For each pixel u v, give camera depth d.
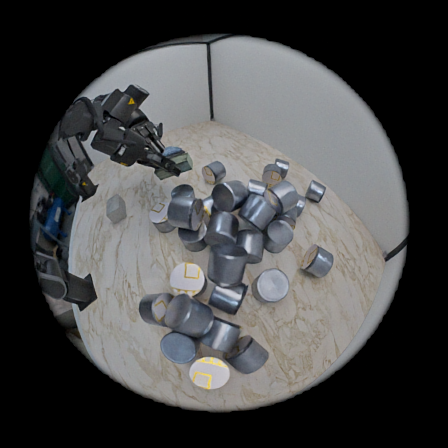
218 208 0.268
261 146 0.569
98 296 0.216
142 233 0.318
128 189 0.423
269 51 0.192
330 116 0.250
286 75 0.257
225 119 0.740
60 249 0.907
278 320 0.202
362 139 0.194
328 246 0.280
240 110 0.589
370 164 0.210
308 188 0.367
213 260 0.188
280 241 0.245
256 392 0.105
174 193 0.325
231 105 0.615
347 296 0.200
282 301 0.222
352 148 0.247
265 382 0.121
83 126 0.096
